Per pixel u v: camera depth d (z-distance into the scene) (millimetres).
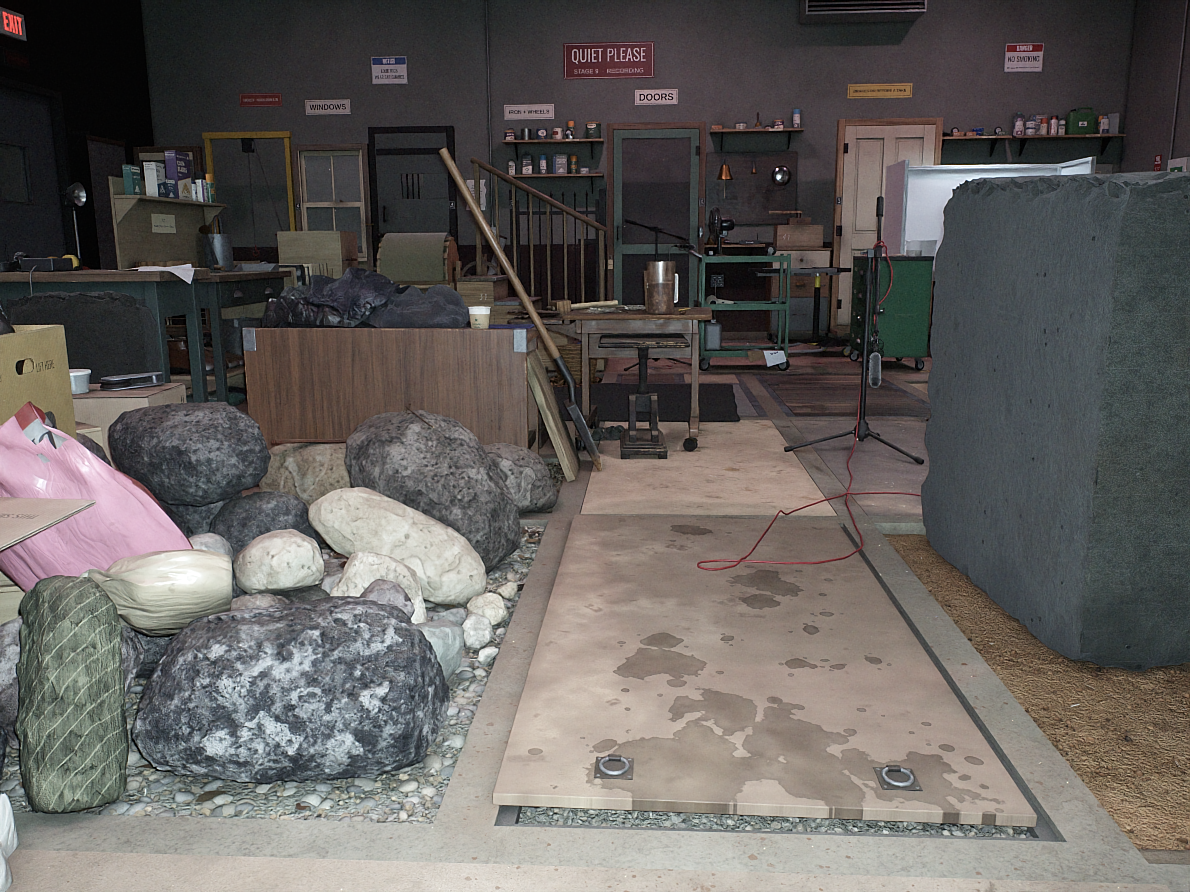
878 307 4180
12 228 7954
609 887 1430
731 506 3541
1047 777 1717
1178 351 2079
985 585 2728
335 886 1438
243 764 1630
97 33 9002
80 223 8747
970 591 2759
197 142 9999
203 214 6503
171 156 5888
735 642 2280
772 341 9820
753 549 2974
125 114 9486
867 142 9131
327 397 3794
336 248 7576
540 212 9445
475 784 1710
